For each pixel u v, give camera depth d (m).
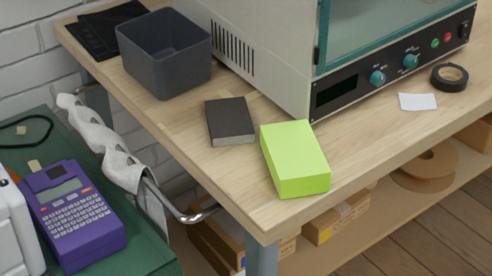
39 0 1.338
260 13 1.051
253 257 1.075
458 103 1.142
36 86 1.439
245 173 1.017
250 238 1.054
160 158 1.796
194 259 1.759
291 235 1.702
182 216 1.048
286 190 0.962
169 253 1.131
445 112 1.124
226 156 1.046
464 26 1.199
